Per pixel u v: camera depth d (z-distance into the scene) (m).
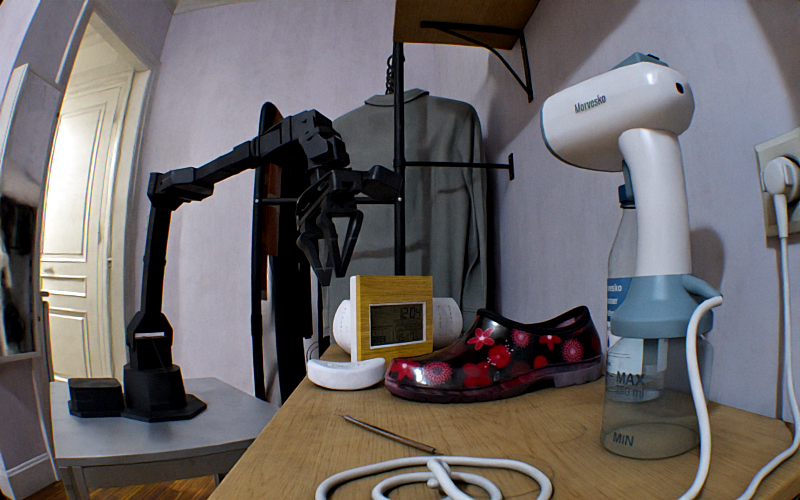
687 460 0.199
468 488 0.220
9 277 1.002
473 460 0.253
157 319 0.707
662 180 0.246
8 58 0.947
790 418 0.202
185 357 2.172
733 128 0.298
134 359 0.660
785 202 0.212
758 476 0.133
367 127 1.222
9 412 0.949
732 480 0.151
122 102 2.263
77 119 2.251
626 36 0.470
